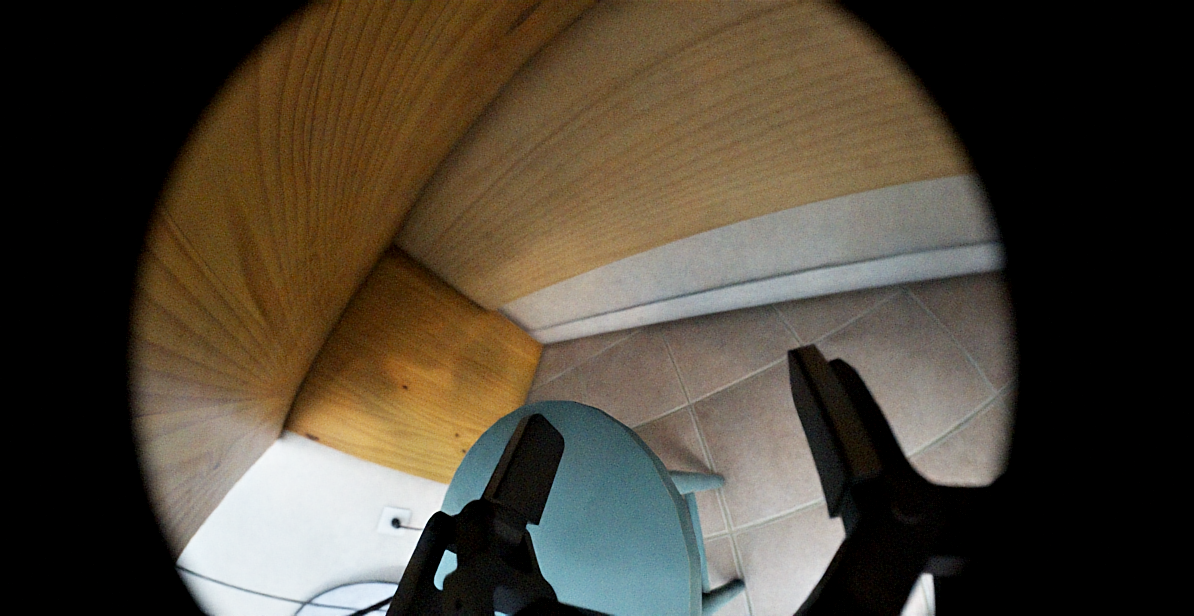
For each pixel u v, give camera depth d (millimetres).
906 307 355
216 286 64
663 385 702
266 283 113
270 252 99
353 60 54
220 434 119
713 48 196
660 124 309
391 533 629
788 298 561
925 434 262
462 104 224
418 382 745
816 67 162
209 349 76
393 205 342
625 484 169
